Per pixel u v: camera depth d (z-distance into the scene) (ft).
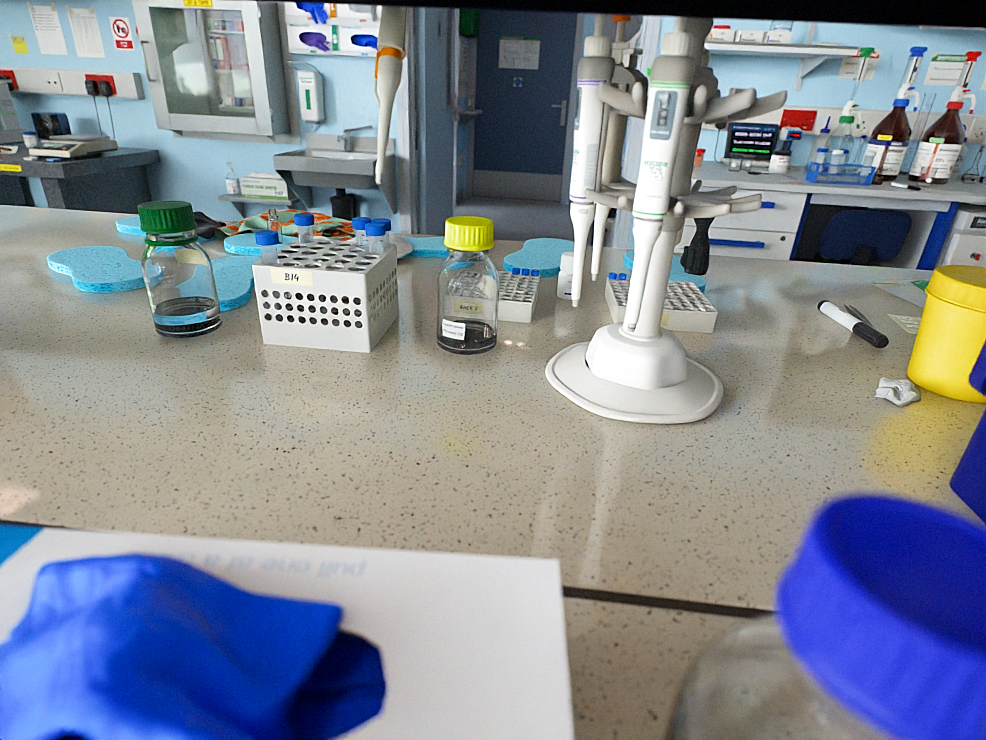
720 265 3.333
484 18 19.245
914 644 0.350
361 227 2.177
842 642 0.389
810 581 0.416
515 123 20.568
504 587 0.753
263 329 2.049
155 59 8.637
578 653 0.986
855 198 6.954
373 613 0.706
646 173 1.400
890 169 7.435
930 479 1.496
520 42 19.430
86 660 0.521
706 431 1.662
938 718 0.355
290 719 0.632
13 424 1.537
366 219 2.196
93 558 0.721
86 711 0.477
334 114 9.321
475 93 20.282
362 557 0.790
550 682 0.636
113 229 3.459
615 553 1.204
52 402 1.646
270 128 8.894
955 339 1.846
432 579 0.760
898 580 0.388
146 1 8.303
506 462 1.480
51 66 9.481
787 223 7.057
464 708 0.604
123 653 0.528
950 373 1.888
